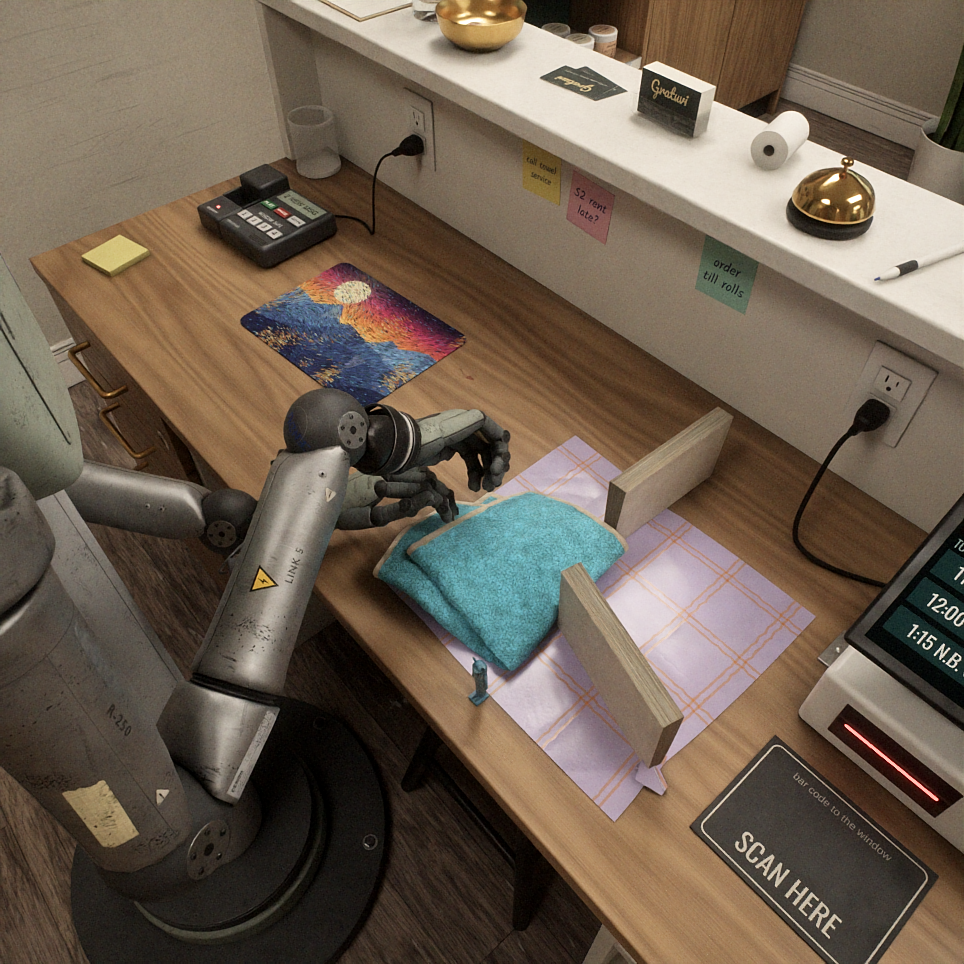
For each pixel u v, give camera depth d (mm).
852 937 657
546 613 819
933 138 2615
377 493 832
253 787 1300
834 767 750
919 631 659
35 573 399
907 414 861
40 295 2010
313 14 1191
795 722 779
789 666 817
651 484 863
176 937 1271
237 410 1068
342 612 865
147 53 1847
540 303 1210
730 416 899
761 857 698
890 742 690
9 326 515
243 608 606
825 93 3140
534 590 833
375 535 931
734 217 814
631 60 2451
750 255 814
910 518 936
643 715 699
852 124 3122
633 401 1071
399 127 1321
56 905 1362
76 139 1853
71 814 481
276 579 615
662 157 894
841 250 774
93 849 509
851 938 656
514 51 1084
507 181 1181
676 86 897
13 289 572
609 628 726
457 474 990
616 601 868
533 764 755
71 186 1907
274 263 1272
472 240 1321
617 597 872
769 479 980
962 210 818
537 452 1013
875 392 878
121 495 831
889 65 2923
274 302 1216
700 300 1011
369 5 1187
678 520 938
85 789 469
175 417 1060
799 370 949
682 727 776
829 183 768
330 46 1353
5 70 1681
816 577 887
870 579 877
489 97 995
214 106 2025
